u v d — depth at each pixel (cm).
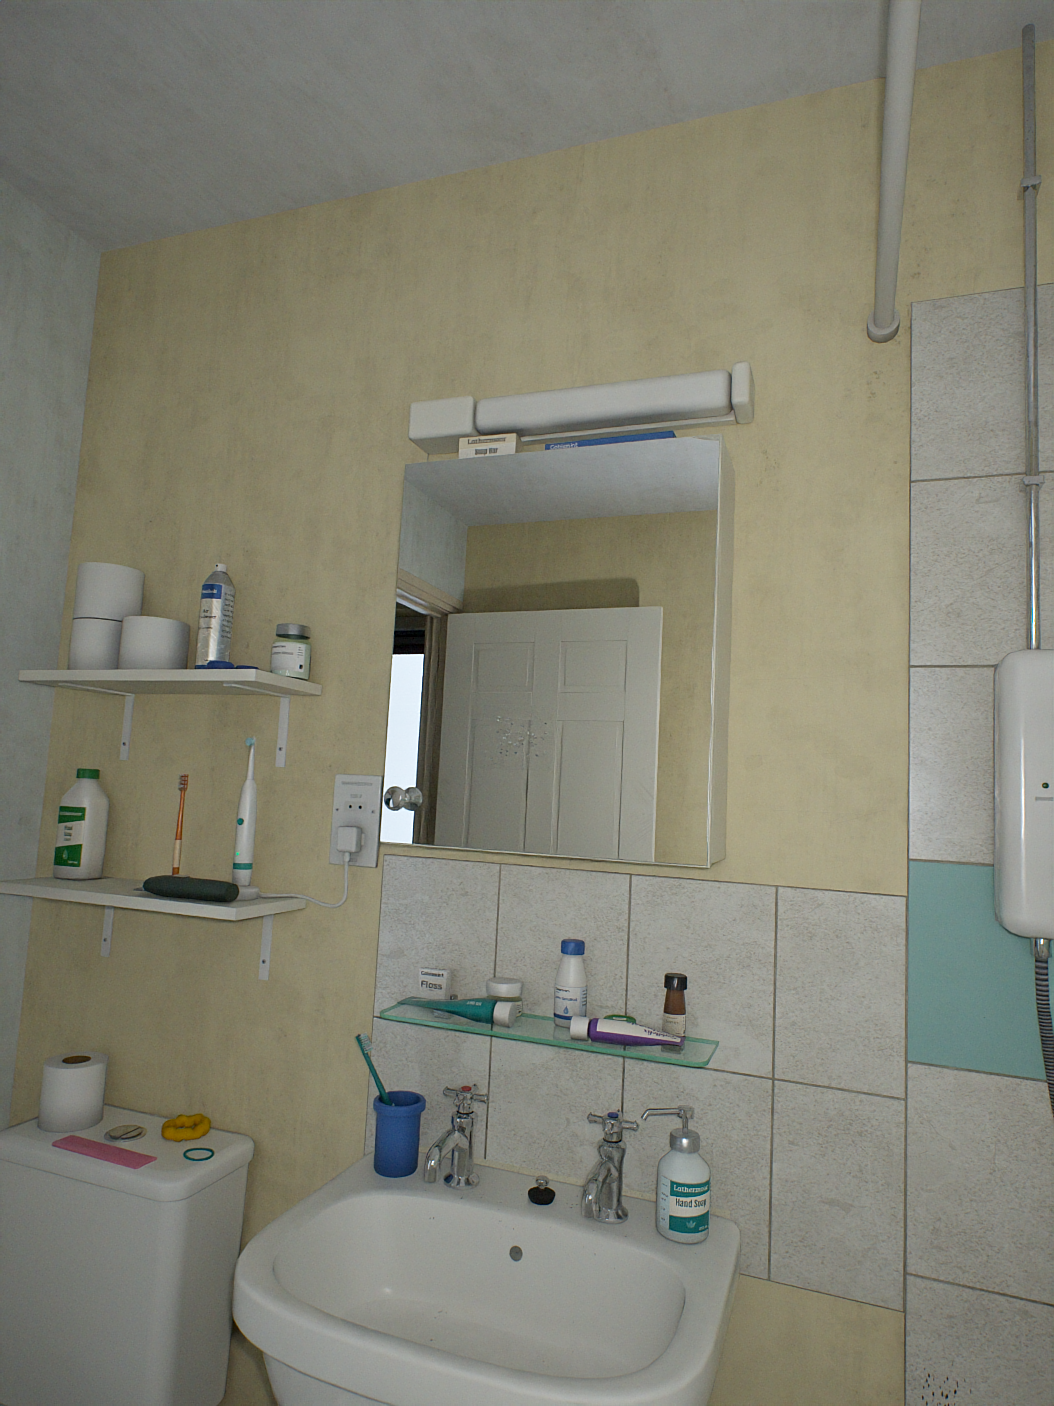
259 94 132.9
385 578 143.4
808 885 115.5
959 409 114.8
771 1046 114.1
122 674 137.8
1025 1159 103.0
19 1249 130.1
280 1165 138.0
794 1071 112.8
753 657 121.3
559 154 141.0
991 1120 104.6
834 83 125.6
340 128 139.0
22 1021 159.7
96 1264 125.0
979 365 114.6
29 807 161.4
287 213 159.4
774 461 123.3
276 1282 93.3
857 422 120.0
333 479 149.3
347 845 136.4
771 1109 113.4
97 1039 153.3
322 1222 109.5
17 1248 130.2
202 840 150.3
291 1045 139.8
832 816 115.4
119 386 169.2
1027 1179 102.7
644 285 133.3
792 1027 113.5
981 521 112.4
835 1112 110.6
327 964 139.1
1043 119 116.0
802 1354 109.5
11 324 156.8
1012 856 99.3
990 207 117.1
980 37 117.0
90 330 173.0
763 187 128.4
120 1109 146.4
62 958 158.1
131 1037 150.8
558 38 120.5
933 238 119.2
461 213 146.3
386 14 118.1
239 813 136.3
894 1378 105.8
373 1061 133.6
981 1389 101.9
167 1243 121.7
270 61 126.7
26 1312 128.5
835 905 113.3
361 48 123.7
